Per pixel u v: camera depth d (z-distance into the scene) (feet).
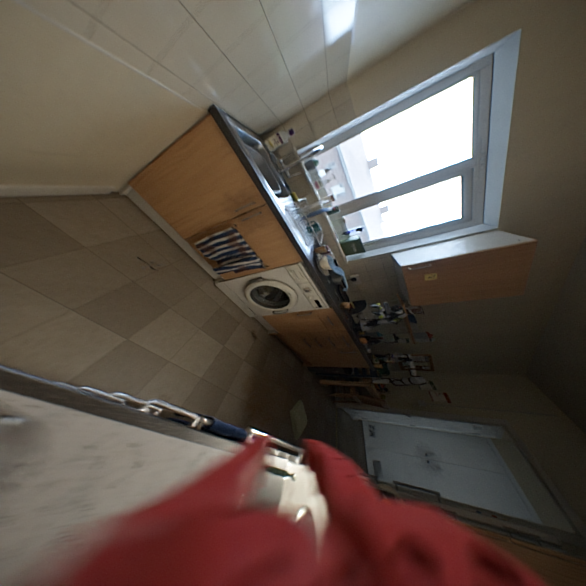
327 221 4.824
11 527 0.448
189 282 4.411
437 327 6.861
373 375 7.621
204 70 1.836
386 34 2.370
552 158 3.244
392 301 6.411
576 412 5.939
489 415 7.105
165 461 0.739
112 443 0.634
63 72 1.384
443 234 4.873
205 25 1.456
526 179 3.505
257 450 0.212
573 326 4.950
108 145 2.322
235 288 4.946
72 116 1.754
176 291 4.046
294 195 4.254
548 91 2.770
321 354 6.778
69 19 1.132
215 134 2.600
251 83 2.263
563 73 2.639
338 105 3.330
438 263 4.069
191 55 1.641
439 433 10.543
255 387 5.108
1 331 2.068
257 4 1.458
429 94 3.331
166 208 3.639
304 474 1.495
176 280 4.135
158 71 1.662
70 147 2.110
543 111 2.909
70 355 2.442
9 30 1.079
